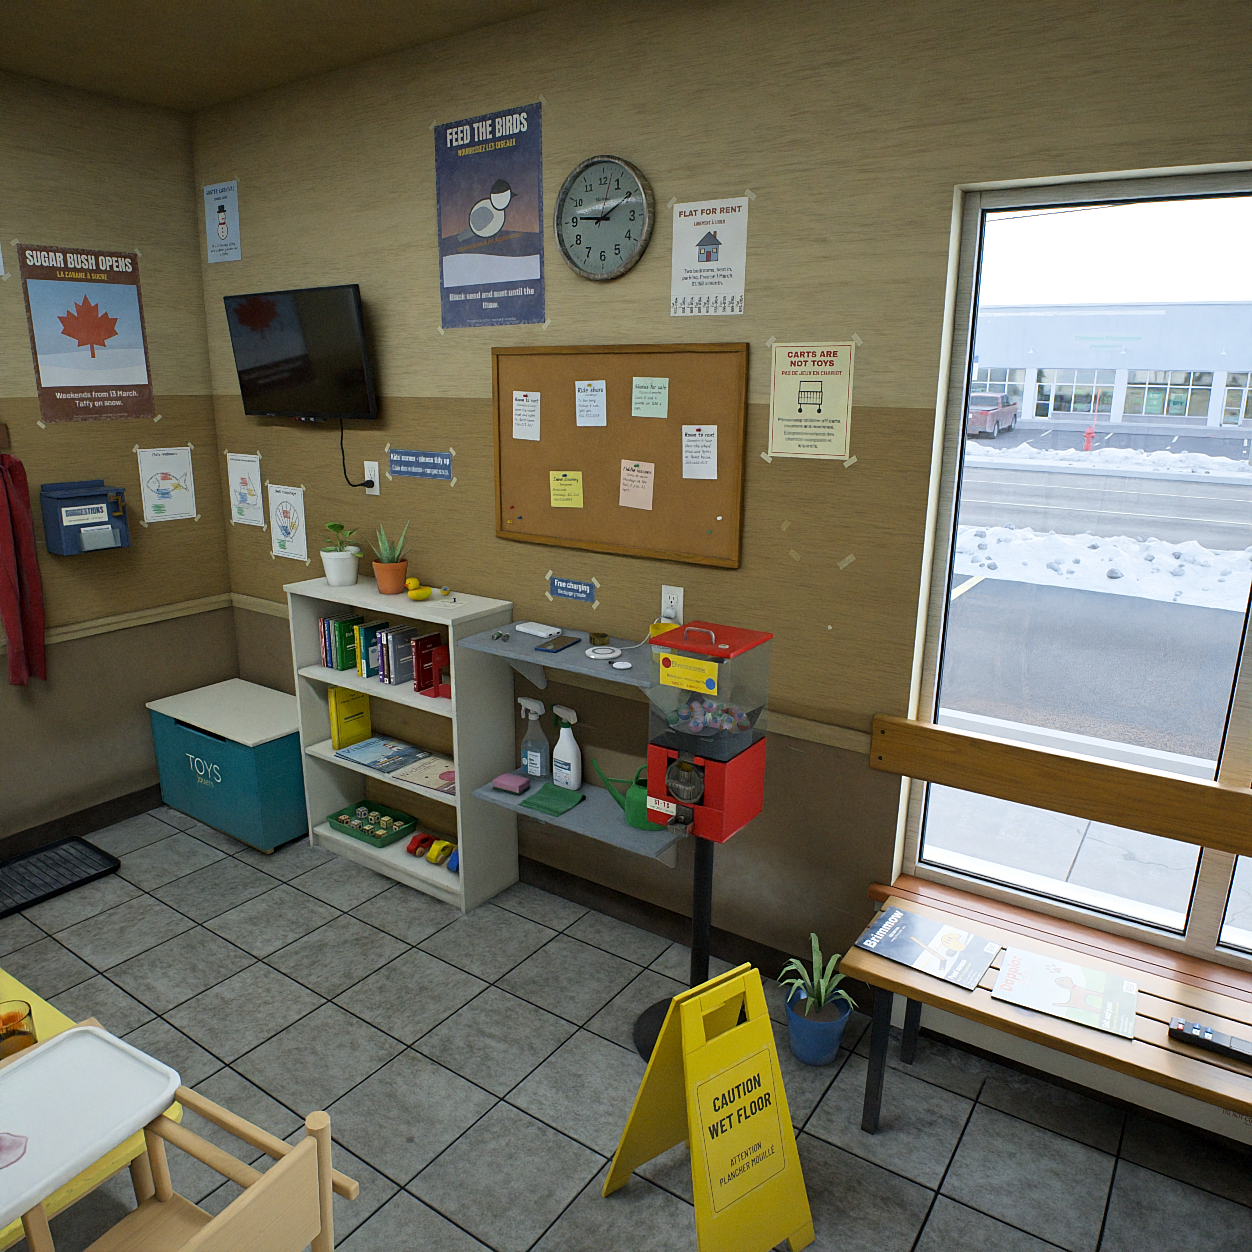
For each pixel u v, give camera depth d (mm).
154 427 3448
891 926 2161
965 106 1912
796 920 2590
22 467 2961
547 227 2570
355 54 2758
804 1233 1810
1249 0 1603
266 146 3153
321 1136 1014
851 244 2111
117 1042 1304
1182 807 1916
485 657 2873
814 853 2511
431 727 3278
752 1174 1738
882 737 2272
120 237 3227
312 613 3240
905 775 2258
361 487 3236
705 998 1694
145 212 3285
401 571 3010
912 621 2221
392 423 3082
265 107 3116
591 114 2416
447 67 2647
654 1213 1890
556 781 2889
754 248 2244
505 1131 2102
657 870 2840
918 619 2220
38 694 3241
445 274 2814
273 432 3453
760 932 2669
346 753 3233
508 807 2778
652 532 2574
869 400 2166
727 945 2743
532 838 3122
